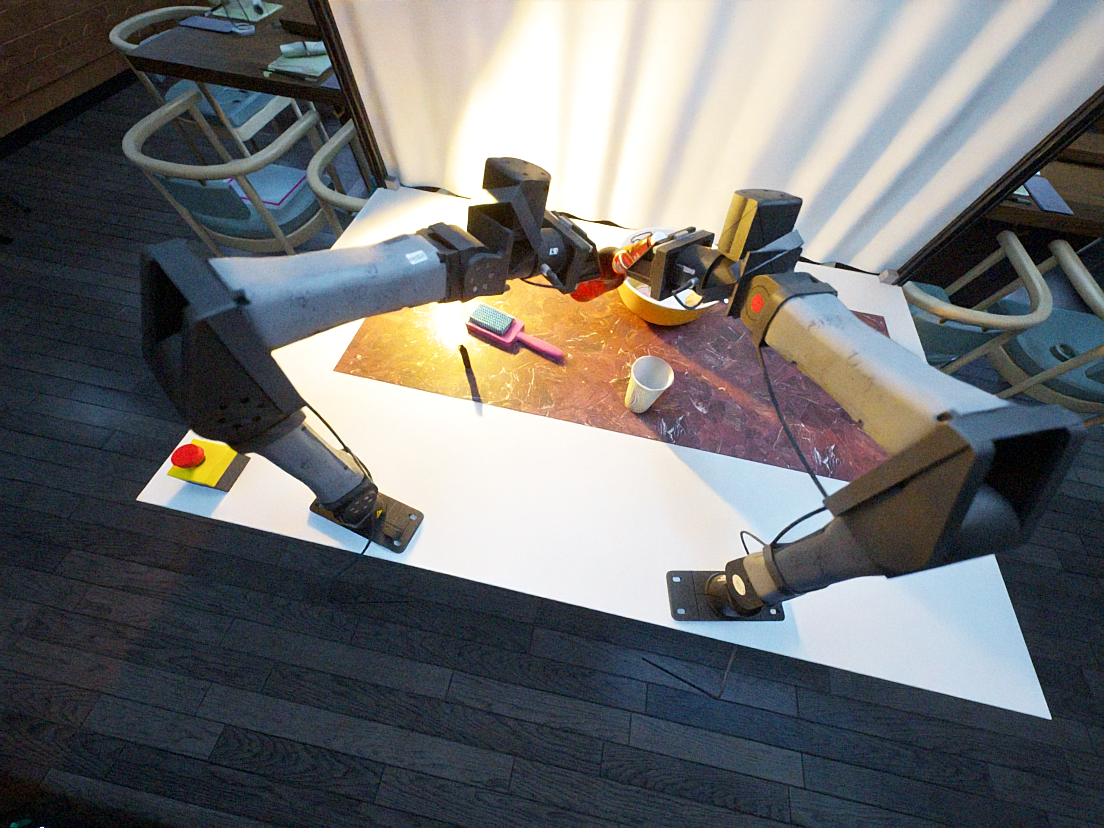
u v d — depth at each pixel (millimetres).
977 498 250
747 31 657
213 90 1903
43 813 889
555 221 477
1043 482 232
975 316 1110
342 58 787
